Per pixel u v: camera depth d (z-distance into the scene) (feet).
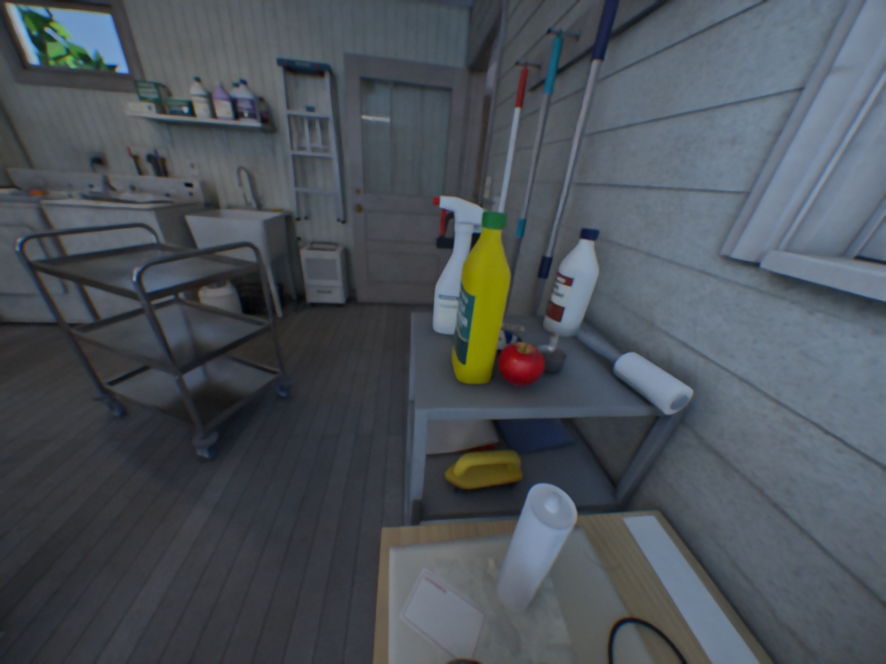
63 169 7.893
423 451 1.498
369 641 2.812
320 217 9.130
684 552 1.489
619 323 2.064
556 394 1.535
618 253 2.089
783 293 1.159
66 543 3.303
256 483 4.132
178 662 2.585
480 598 1.263
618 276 2.080
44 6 6.470
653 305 1.779
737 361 1.319
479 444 2.225
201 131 7.808
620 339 2.048
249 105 7.051
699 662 1.130
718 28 1.424
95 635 2.684
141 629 2.749
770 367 1.198
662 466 1.689
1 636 2.609
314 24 7.027
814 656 1.041
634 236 1.937
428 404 1.395
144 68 7.095
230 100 7.040
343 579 3.232
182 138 7.839
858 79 0.938
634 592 1.323
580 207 2.550
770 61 1.209
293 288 9.618
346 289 9.881
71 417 4.877
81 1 6.448
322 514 3.831
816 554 1.048
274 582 3.158
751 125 1.281
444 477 2.022
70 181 7.424
